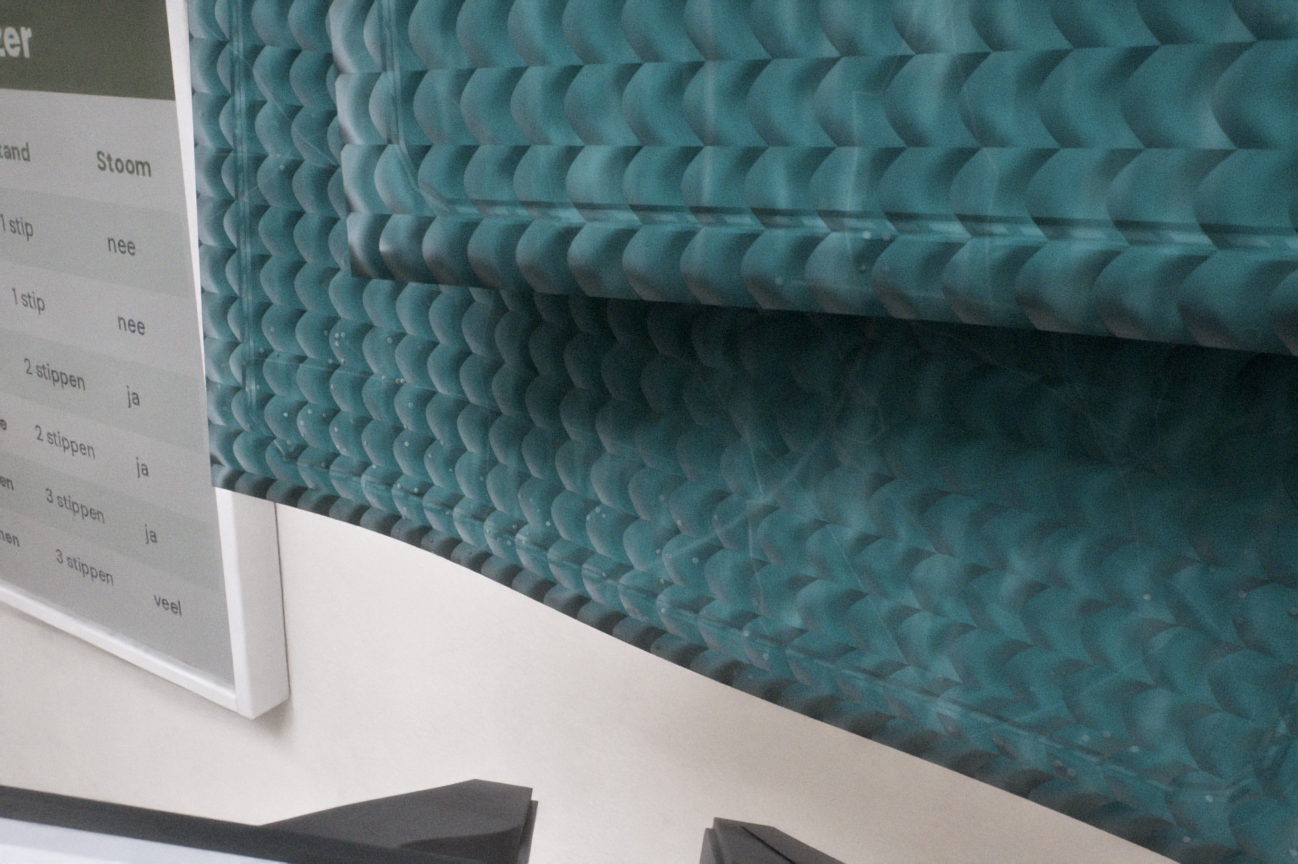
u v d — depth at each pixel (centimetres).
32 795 7.3
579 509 15.2
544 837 38.3
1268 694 11.0
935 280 9.9
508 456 15.9
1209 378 10.6
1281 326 8.4
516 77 11.1
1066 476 11.6
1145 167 8.7
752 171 10.3
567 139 11.1
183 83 33.7
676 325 13.4
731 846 12.4
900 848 30.4
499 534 16.4
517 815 12.3
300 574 41.4
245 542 39.9
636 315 13.7
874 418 12.4
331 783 44.4
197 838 7.0
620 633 15.4
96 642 47.0
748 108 10.1
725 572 14.1
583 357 14.5
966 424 11.9
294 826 10.4
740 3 9.9
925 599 12.8
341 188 16.1
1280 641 10.8
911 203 9.7
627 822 35.9
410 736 40.7
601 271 11.4
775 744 31.7
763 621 14.0
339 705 42.5
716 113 10.3
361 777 43.1
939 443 12.1
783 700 14.2
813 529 13.2
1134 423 11.0
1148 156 8.7
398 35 11.7
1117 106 8.7
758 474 13.4
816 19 9.6
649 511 14.5
